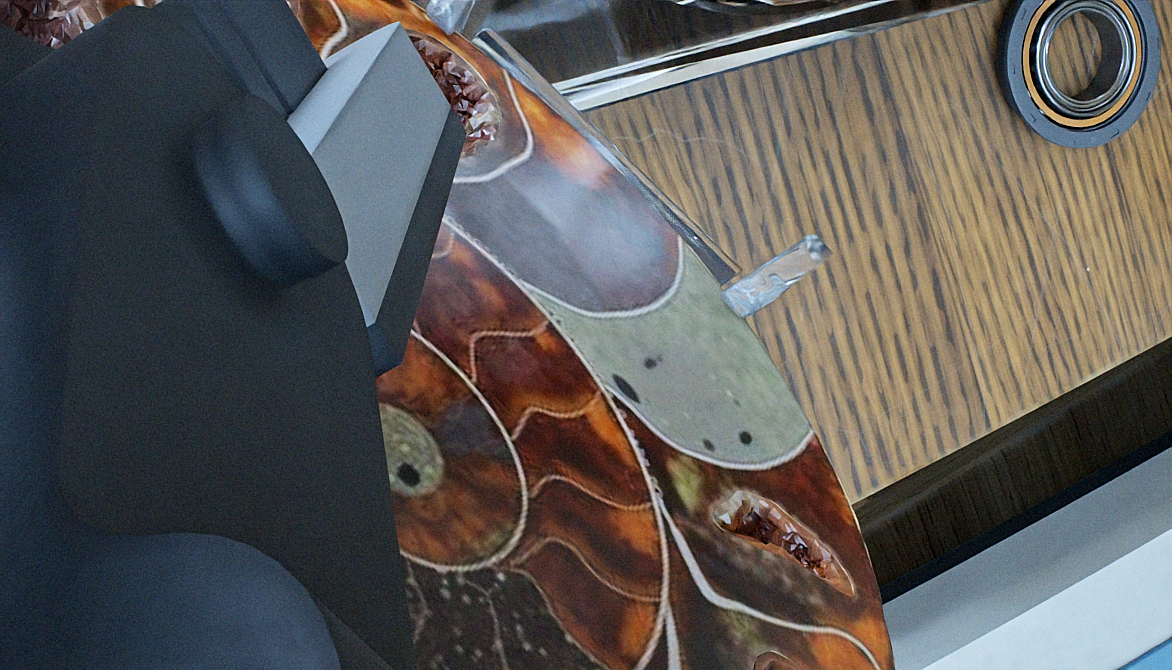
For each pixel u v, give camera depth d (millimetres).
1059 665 320
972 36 281
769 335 283
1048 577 322
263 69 67
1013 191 291
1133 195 299
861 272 285
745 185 275
